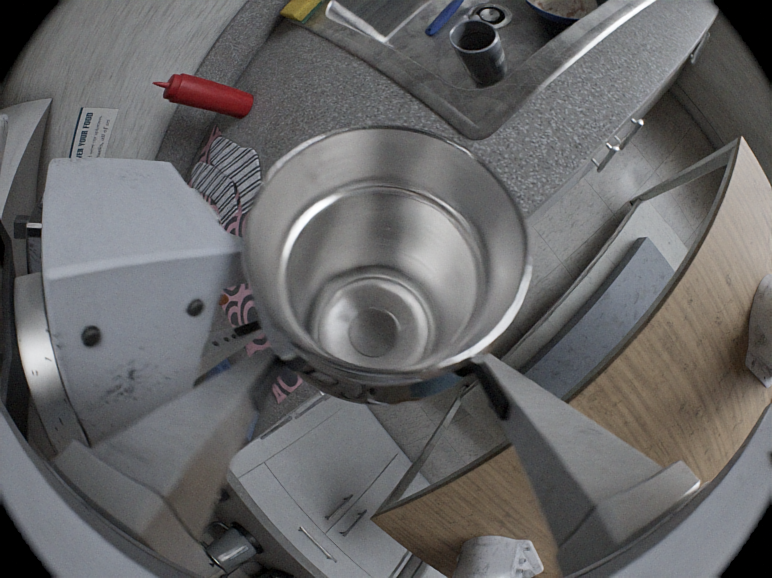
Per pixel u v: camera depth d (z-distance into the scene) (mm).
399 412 1461
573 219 972
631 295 707
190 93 324
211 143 512
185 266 63
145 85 319
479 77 389
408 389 80
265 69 417
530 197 269
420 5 411
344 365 58
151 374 73
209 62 375
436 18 398
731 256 187
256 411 74
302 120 388
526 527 387
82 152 299
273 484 866
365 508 1031
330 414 1277
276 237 92
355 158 96
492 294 92
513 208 78
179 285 65
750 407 144
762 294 135
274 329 65
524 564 365
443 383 83
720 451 180
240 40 374
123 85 275
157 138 447
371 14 396
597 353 782
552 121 241
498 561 355
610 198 881
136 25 183
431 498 474
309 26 356
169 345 75
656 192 582
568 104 227
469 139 287
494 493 413
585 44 189
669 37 108
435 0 400
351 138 86
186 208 74
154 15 195
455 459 1346
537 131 251
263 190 74
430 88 293
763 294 132
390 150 94
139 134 400
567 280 1018
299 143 396
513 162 270
